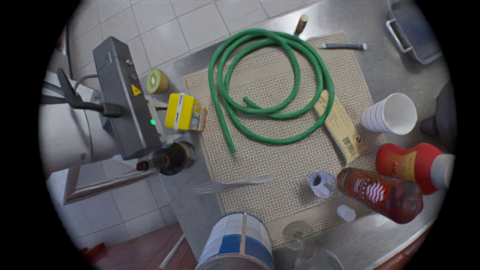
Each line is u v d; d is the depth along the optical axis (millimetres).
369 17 416
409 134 392
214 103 391
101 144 189
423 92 399
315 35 414
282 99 399
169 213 1242
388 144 352
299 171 386
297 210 380
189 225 384
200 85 405
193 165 394
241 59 408
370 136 390
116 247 1146
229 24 1347
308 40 409
